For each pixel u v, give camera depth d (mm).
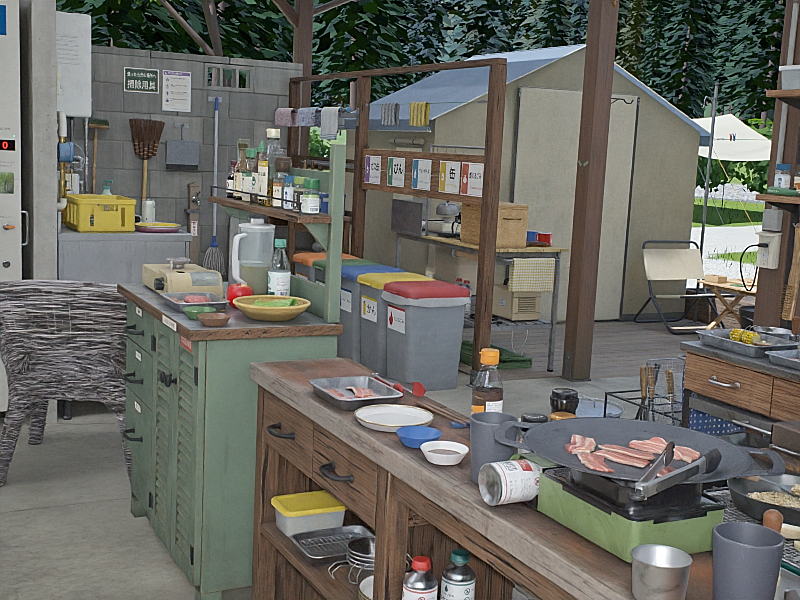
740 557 1296
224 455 2826
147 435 3278
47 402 4300
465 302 5560
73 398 3847
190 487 2849
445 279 6887
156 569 3149
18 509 3593
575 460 1571
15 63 4349
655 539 1503
